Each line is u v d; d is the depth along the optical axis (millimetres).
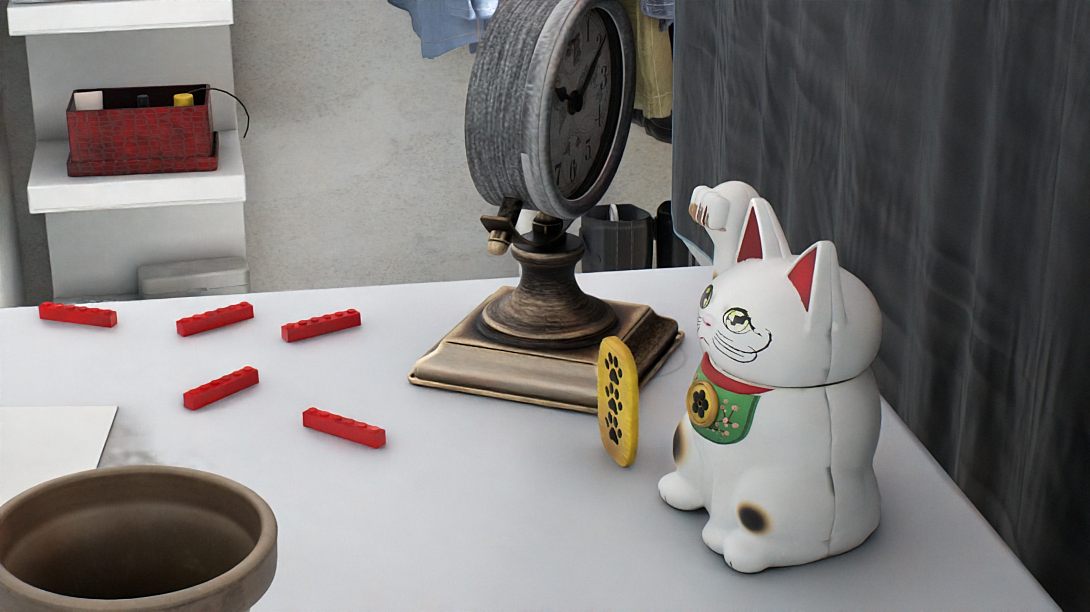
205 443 1042
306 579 906
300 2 3076
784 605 870
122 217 3108
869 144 1483
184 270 3083
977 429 1308
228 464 1018
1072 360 1155
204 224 3122
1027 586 877
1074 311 1146
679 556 913
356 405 1079
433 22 2617
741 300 879
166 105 2957
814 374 871
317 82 3129
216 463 1019
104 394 1105
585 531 938
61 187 2824
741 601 874
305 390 1100
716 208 917
